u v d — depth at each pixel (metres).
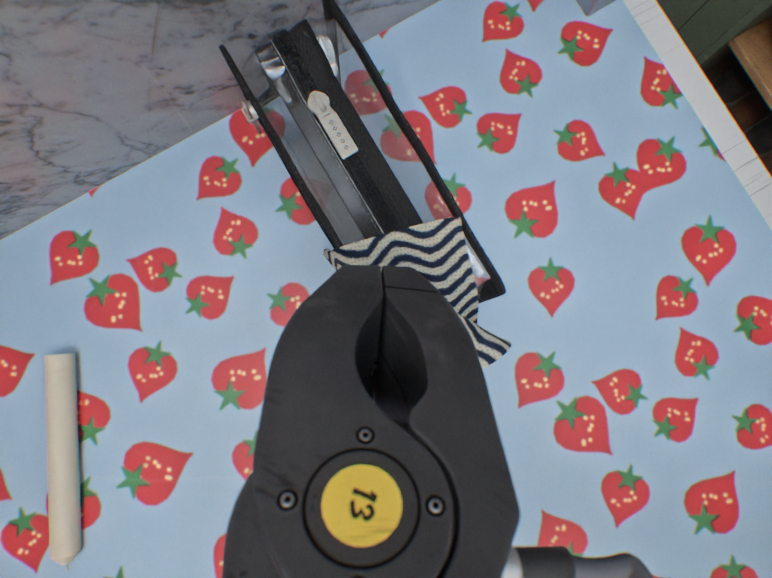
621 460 0.369
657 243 0.384
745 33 0.904
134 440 0.363
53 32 0.239
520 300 0.378
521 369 0.373
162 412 0.365
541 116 0.390
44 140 0.303
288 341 0.132
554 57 0.395
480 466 0.107
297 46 0.252
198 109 0.357
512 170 0.386
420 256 0.239
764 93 0.905
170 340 0.370
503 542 0.095
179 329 0.370
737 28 0.877
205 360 0.369
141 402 0.365
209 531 0.359
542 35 0.396
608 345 0.376
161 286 0.373
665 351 0.377
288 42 0.251
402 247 0.235
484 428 0.115
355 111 0.259
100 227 0.376
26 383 0.365
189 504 0.360
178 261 0.375
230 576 0.097
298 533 0.093
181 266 0.374
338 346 0.132
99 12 0.243
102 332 0.369
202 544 0.358
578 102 0.392
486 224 0.382
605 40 0.397
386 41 0.393
